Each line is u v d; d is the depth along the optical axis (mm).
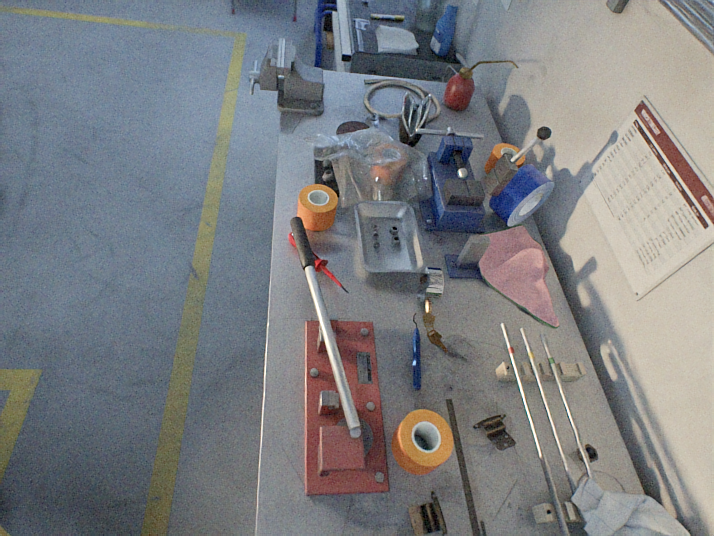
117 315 1731
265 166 2348
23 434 1441
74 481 1384
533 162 1173
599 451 775
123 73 2649
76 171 2140
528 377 818
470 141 1043
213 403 1585
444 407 782
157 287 1829
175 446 1483
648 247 788
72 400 1523
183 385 1607
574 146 1008
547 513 667
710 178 681
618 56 883
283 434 716
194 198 2145
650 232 785
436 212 1023
